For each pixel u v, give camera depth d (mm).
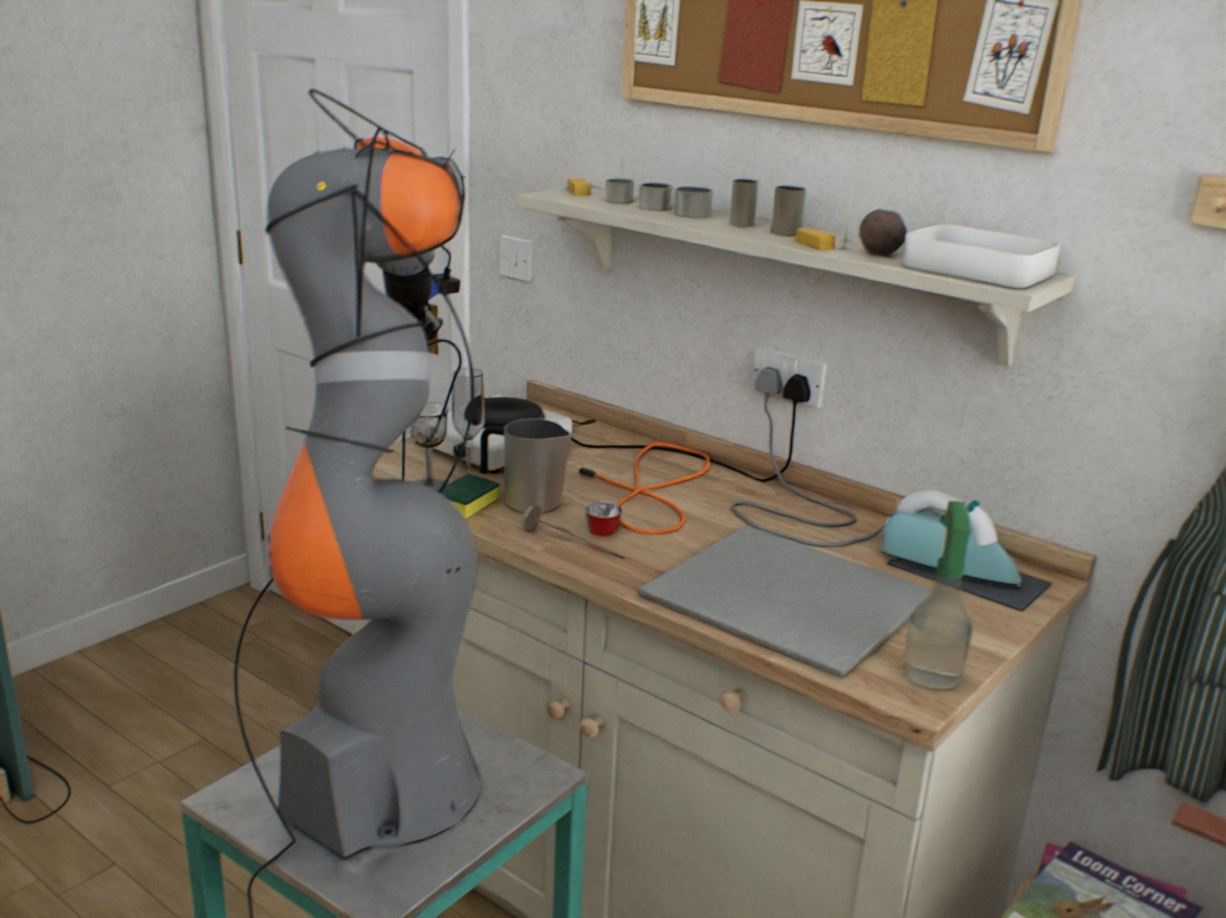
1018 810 2100
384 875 1448
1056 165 1805
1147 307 1779
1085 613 1976
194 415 3342
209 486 3448
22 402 2945
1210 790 1879
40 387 2970
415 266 1866
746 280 2211
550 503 2083
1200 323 1739
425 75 2583
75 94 2837
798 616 1760
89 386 3072
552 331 2556
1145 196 1738
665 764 1932
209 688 3110
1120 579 1922
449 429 2265
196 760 2831
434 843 1505
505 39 2412
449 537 1421
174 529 3395
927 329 2011
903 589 1853
